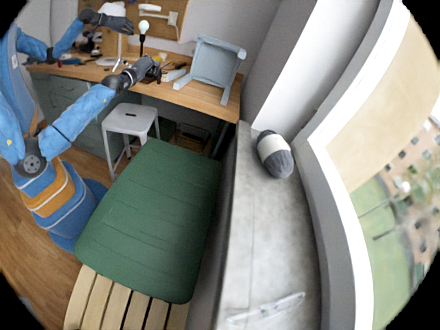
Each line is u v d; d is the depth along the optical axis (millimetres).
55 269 428
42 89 582
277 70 384
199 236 370
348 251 155
